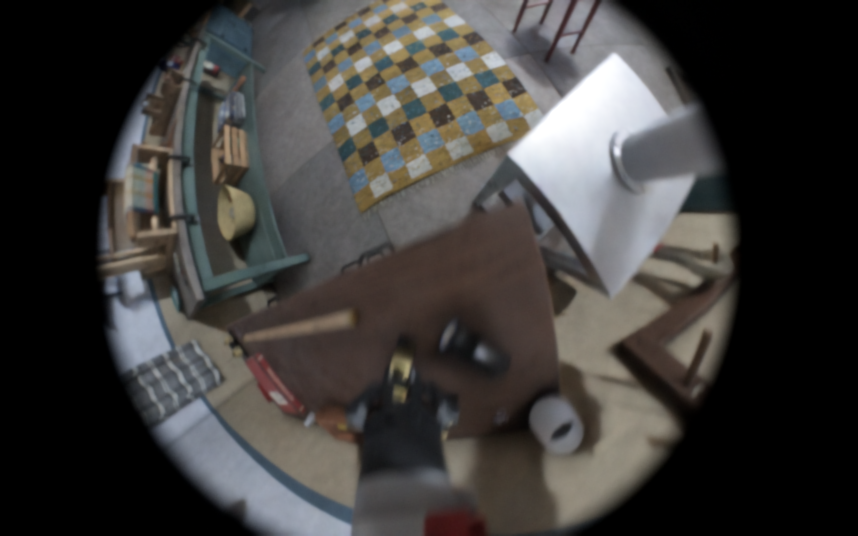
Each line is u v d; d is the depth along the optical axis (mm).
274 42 886
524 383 218
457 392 246
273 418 455
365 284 242
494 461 203
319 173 1022
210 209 898
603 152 192
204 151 839
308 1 705
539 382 212
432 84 765
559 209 234
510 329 208
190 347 524
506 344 213
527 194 581
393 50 749
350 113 895
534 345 204
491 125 755
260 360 366
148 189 255
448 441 285
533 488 124
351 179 973
